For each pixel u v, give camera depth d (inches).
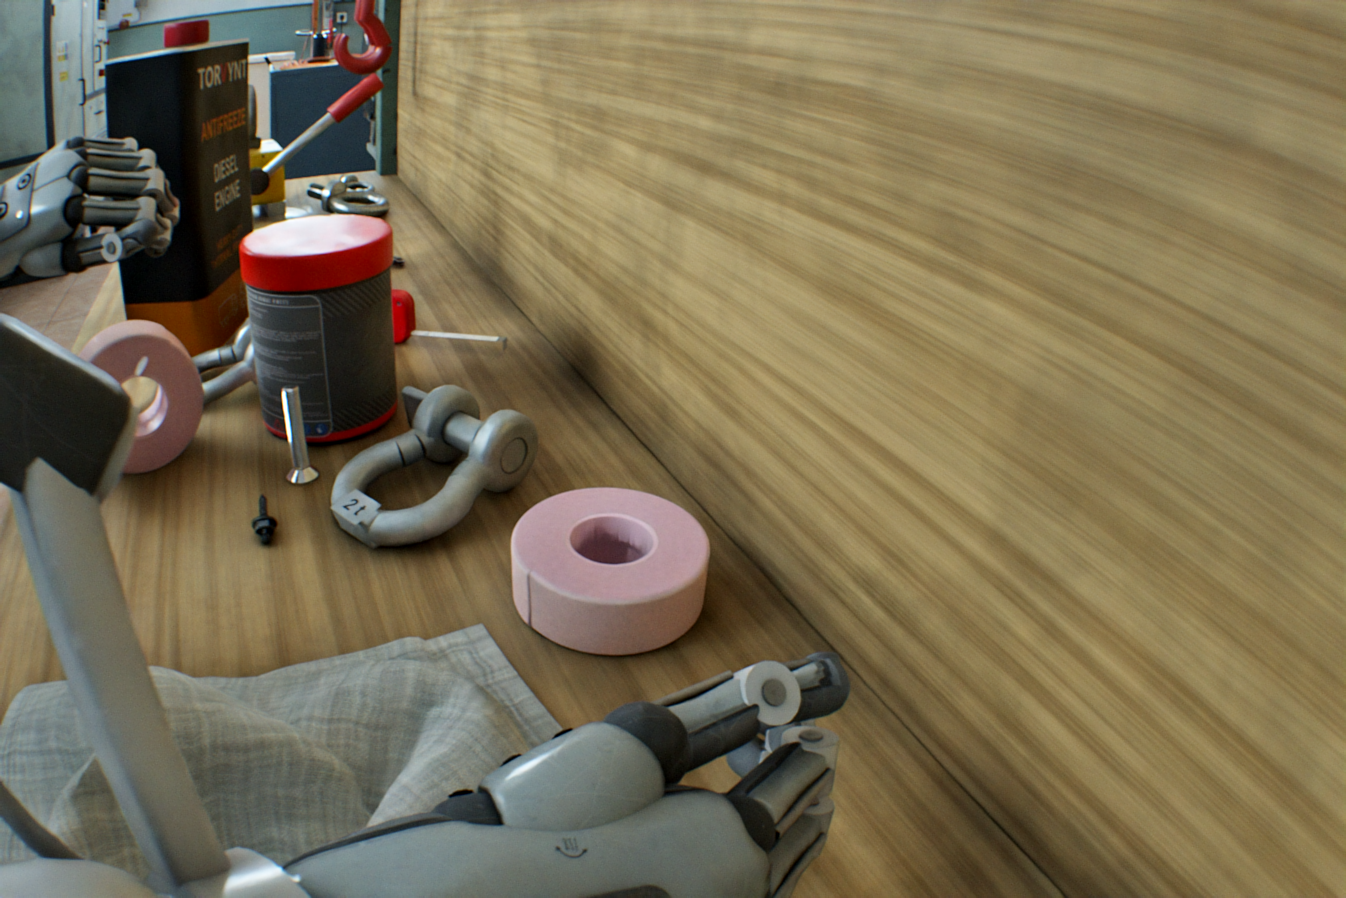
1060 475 7.42
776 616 11.85
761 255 11.50
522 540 11.32
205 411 15.76
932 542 9.26
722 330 12.80
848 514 10.65
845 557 10.84
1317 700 4.90
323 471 14.19
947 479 8.89
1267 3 4.36
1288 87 4.45
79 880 1.99
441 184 28.99
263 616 10.71
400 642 10.32
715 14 11.36
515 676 10.29
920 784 9.14
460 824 3.70
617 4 14.16
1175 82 5.39
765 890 4.34
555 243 18.87
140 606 10.42
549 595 10.60
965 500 8.68
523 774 4.07
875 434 9.92
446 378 17.91
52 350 2.40
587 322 17.79
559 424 16.44
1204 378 5.79
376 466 13.53
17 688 8.46
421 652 10.21
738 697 5.01
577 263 17.81
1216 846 5.78
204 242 16.94
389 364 15.48
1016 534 8.05
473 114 23.97
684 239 13.41
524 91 19.45
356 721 8.16
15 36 100.28
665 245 14.04
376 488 13.88
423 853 3.45
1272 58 4.50
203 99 15.63
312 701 8.30
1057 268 7.04
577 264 17.82
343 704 8.23
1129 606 6.78
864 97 8.96
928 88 8.02
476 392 17.41
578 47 16.07
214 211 17.31
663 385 14.95
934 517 9.17
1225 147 5.14
